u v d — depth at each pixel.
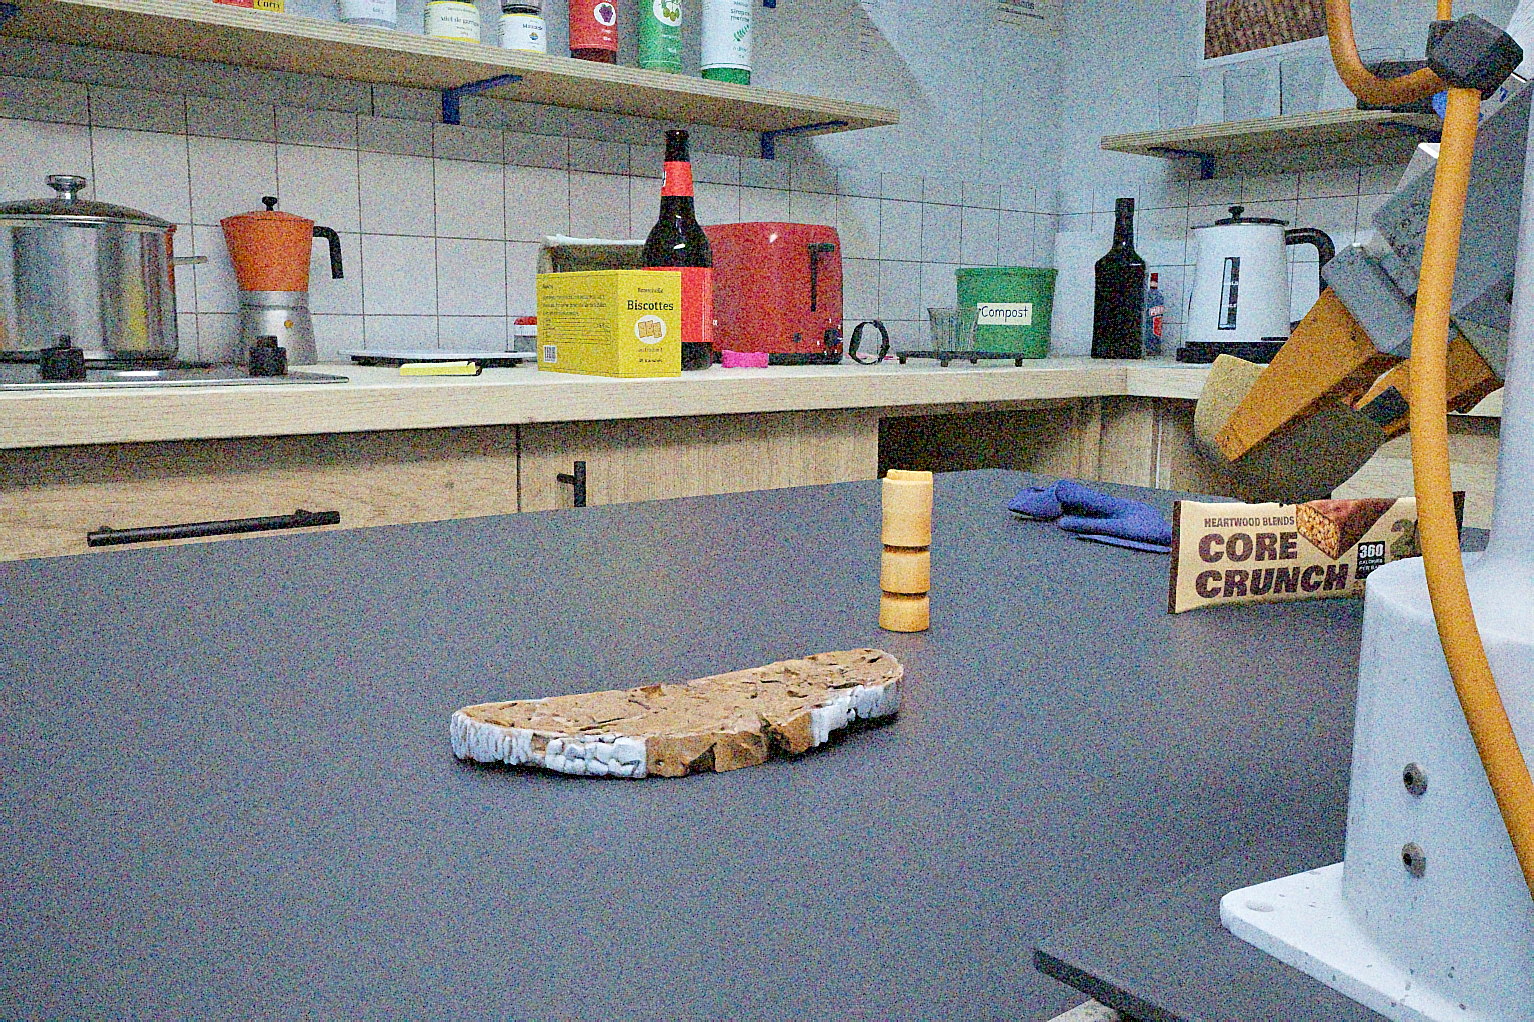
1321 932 0.265
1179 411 1.889
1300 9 2.255
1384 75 0.627
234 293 1.658
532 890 0.353
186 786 0.428
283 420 1.108
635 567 0.810
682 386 1.368
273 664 0.577
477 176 1.849
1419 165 0.568
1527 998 0.221
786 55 2.187
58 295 1.305
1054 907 0.346
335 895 0.349
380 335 1.787
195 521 1.110
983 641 0.632
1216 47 2.381
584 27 1.753
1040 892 0.355
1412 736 0.242
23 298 1.299
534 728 0.453
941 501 1.120
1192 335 2.051
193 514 1.109
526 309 1.924
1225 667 0.589
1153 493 1.187
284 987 0.301
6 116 1.477
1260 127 2.098
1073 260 2.456
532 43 1.695
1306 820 0.408
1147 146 2.293
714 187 2.113
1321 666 0.593
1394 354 0.332
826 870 0.368
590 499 1.360
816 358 1.786
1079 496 1.004
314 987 0.301
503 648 0.609
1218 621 0.680
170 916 0.335
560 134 1.936
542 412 1.266
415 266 1.807
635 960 0.315
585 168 1.958
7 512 1.020
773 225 1.735
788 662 0.529
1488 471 1.538
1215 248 2.015
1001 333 2.185
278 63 1.615
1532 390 0.241
